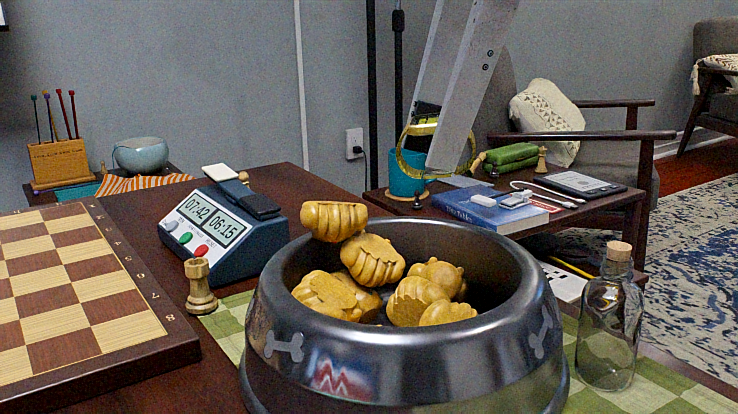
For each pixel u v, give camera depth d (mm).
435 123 367
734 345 1779
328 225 448
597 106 2420
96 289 541
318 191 835
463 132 361
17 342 464
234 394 433
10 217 712
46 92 1730
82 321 491
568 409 409
